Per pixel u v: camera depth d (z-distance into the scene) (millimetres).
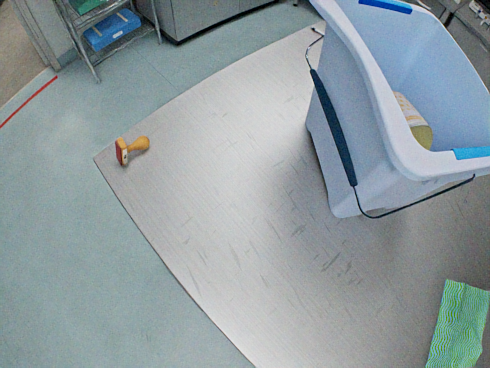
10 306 1264
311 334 491
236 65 687
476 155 241
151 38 1943
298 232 555
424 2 1168
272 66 690
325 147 529
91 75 1816
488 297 504
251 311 504
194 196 571
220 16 1833
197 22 1746
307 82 677
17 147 1614
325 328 495
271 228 556
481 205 590
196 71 1823
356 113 361
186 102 644
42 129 1661
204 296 510
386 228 562
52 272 1363
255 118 634
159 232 546
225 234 549
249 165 596
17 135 1646
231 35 1961
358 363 469
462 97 350
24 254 1381
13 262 1358
